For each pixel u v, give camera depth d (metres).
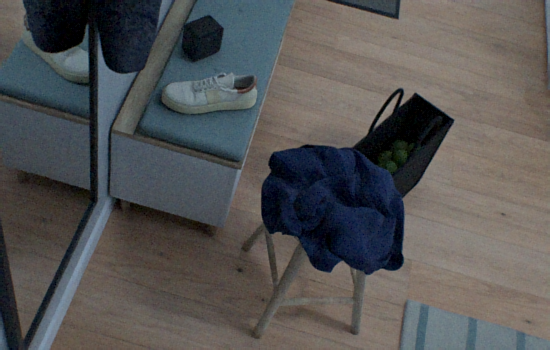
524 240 2.590
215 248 2.347
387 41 3.140
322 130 2.750
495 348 2.289
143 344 2.105
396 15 3.258
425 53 3.135
